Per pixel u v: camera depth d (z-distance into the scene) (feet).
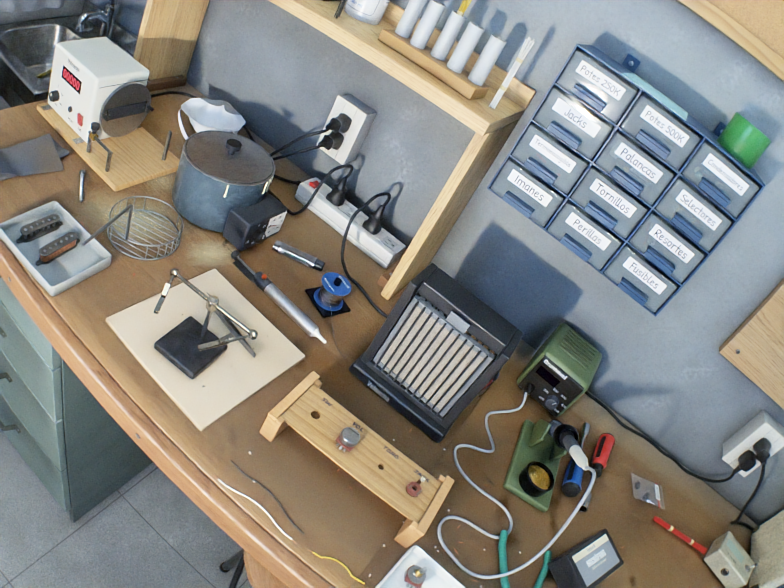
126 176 2.840
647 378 3.047
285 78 3.590
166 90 3.813
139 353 2.089
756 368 2.611
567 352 2.889
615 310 3.019
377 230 3.320
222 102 3.660
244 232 2.772
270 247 3.001
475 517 2.211
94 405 3.019
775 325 2.487
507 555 2.112
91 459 3.409
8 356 2.821
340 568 1.793
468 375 2.310
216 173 2.685
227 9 3.626
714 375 2.820
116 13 4.222
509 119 2.662
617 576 2.215
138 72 2.893
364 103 3.361
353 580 1.775
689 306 2.783
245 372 2.270
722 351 2.694
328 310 2.803
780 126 2.228
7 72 3.363
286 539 1.798
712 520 2.778
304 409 2.110
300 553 1.778
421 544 2.005
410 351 2.420
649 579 2.260
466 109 2.383
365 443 2.110
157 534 4.076
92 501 3.863
